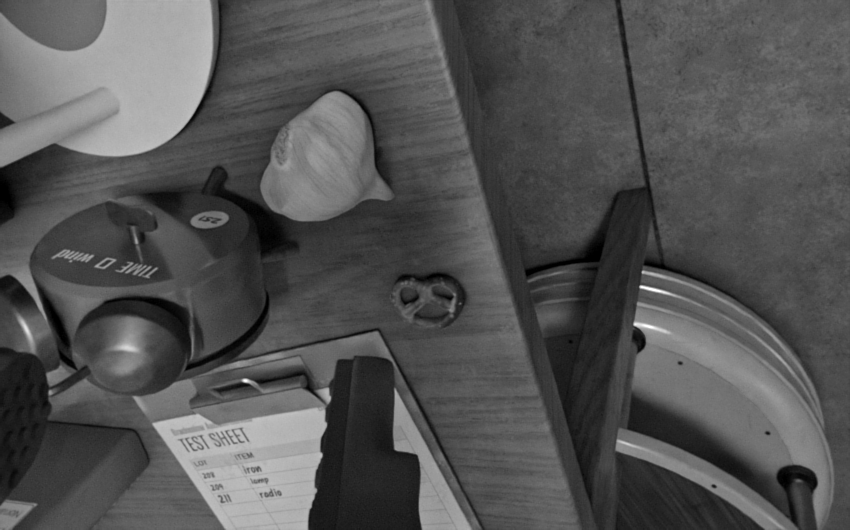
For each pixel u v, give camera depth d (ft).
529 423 1.409
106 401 1.850
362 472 0.347
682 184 3.626
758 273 3.723
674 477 2.679
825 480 3.450
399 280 1.334
